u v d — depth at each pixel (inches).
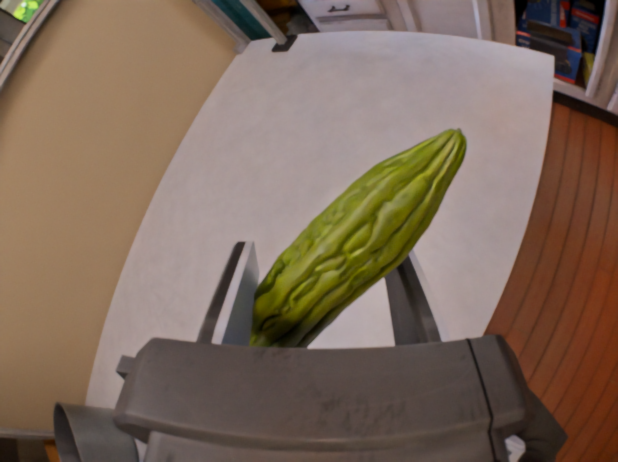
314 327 4.50
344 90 20.95
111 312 30.42
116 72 22.48
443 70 16.97
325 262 3.93
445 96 16.45
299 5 55.94
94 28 18.51
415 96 17.62
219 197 24.64
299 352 2.49
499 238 12.85
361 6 37.86
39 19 13.26
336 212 4.04
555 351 27.29
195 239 24.79
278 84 25.34
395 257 3.81
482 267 12.97
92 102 21.94
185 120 30.83
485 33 29.76
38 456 62.75
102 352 29.83
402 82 18.45
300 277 4.12
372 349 2.47
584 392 22.56
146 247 29.13
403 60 18.93
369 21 40.89
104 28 19.27
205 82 30.60
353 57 21.58
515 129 13.52
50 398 25.67
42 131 19.02
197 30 26.72
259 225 21.31
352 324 15.74
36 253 22.01
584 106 29.79
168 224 27.85
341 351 2.48
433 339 2.96
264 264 20.07
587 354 24.21
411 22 36.18
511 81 14.13
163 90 27.26
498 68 14.78
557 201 32.23
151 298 26.21
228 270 4.20
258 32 57.04
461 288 13.28
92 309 29.12
